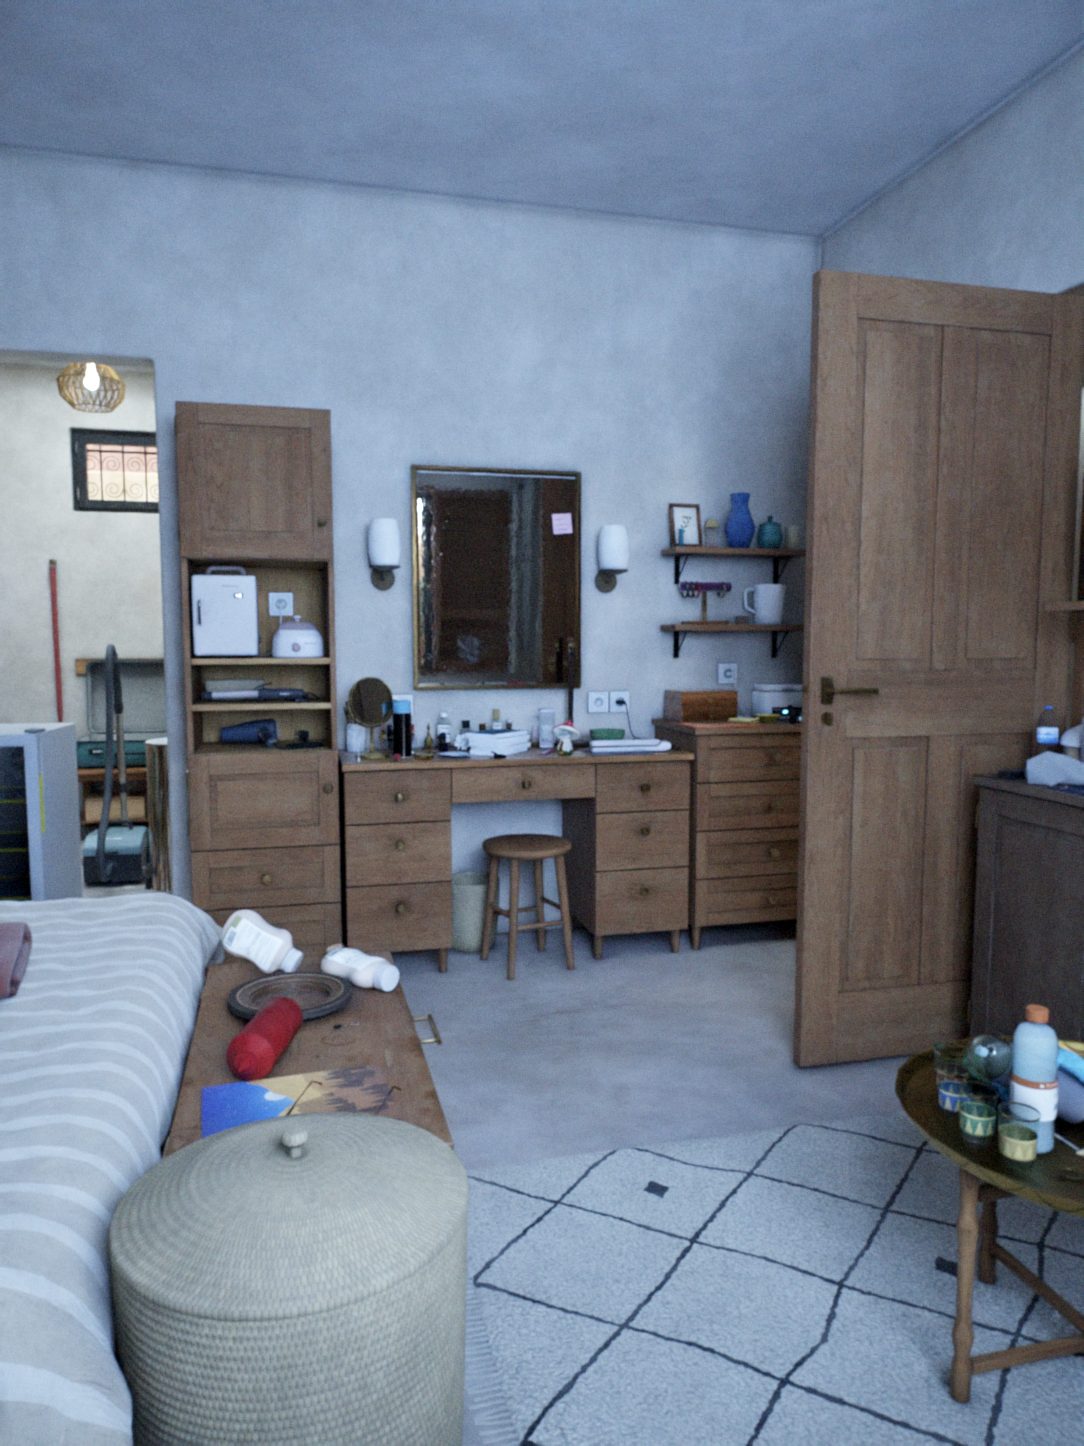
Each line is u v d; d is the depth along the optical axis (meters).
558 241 3.781
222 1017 1.909
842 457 2.572
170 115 3.094
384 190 3.602
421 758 3.404
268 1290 0.974
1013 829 2.480
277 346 3.563
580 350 3.841
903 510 2.633
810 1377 1.573
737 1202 2.059
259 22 2.626
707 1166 2.205
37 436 5.987
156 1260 1.015
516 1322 1.699
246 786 3.269
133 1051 1.593
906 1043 2.787
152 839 4.457
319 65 2.824
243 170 3.458
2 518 5.980
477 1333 1.686
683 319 3.933
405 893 3.398
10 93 2.968
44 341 3.375
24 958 1.918
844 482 2.580
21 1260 1.033
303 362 3.591
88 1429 0.957
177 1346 0.976
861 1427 1.474
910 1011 2.781
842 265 3.898
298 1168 1.123
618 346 3.877
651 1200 2.068
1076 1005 2.293
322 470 3.235
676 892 3.652
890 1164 2.212
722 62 2.810
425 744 3.746
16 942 1.889
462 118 3.112
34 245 3.342
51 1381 0.955
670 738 3.891
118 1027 1.656
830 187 3.590
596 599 3.949
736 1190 2.102
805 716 2.634
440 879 3.424
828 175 3.497
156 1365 0.993
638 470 3.944
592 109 3.059
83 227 3.373
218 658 3.264
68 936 2.164
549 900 3.636
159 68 2.838
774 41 2.711
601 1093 2.574
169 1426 0.996
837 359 2.543
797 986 2.712
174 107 3.047
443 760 3.390
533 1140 2.333
